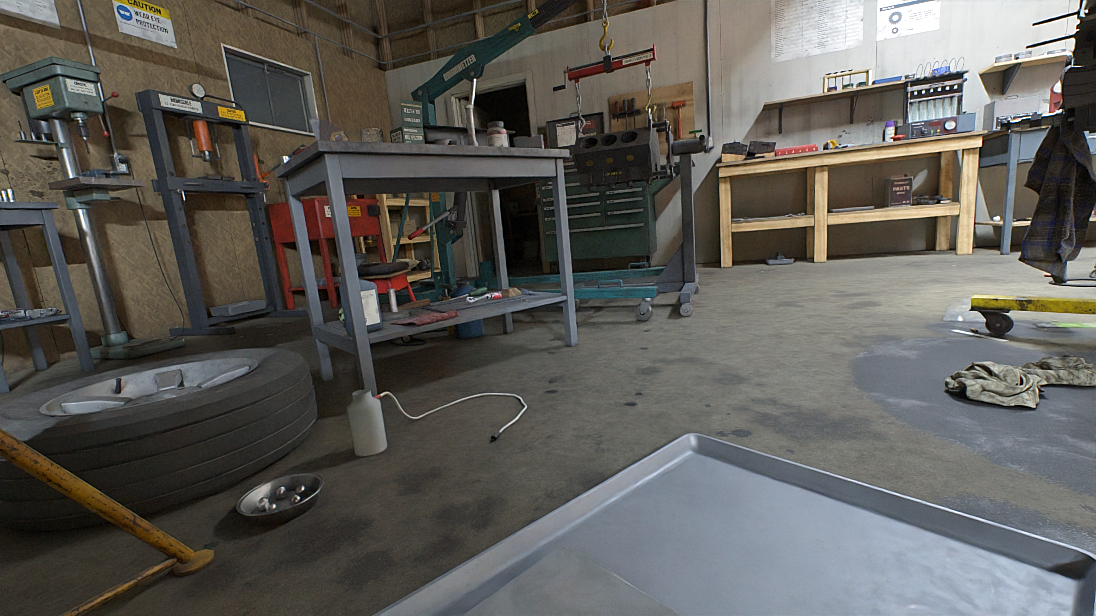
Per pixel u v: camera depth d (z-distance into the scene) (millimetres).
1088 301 1488
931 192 4117
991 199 3992
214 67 3734
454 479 1028
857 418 1136
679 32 4510
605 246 4652
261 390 1125
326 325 1822
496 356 2008
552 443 1155
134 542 905
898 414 1137
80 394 1220
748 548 735
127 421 948
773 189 4513
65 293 2372
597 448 1108
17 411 1054
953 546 699
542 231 5344
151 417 966
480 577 719
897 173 4170
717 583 671
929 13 3882
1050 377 1215
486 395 1538
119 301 3117
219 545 871
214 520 955
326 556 811
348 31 5110
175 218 3132
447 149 1588
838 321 2057
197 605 725
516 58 5069
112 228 3090
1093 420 1024
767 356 1669
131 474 947
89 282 2973
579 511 850
